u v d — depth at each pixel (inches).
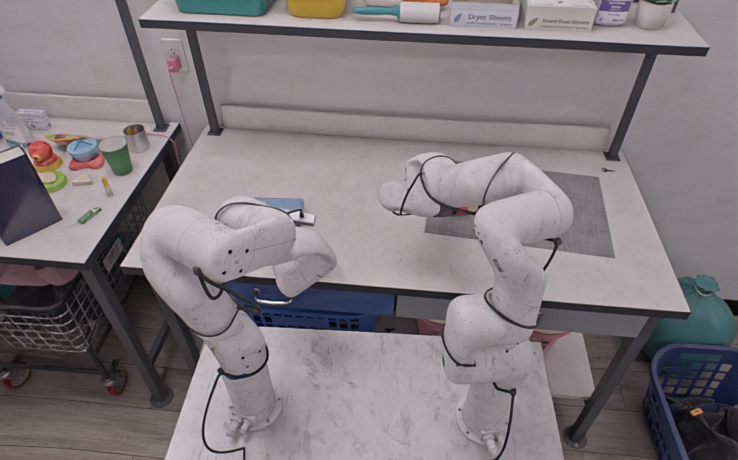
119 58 69.72
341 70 67.67
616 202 63.29
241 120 73.31
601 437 76.30
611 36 51.74
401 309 57.54
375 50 65.34
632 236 59.03
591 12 50.98
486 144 72.02
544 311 55.26
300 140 72.47
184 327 66.27
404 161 69.13
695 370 77.14
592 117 68.81
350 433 46.03
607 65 63.76
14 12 66.79
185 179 65.90
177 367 84.24
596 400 67.34
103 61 70.27
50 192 63.69
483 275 54.59
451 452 44.89
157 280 32.14
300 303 58.60
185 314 33.70
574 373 73.24
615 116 68.38
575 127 68.91
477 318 35.26
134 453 74.12
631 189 65.12
